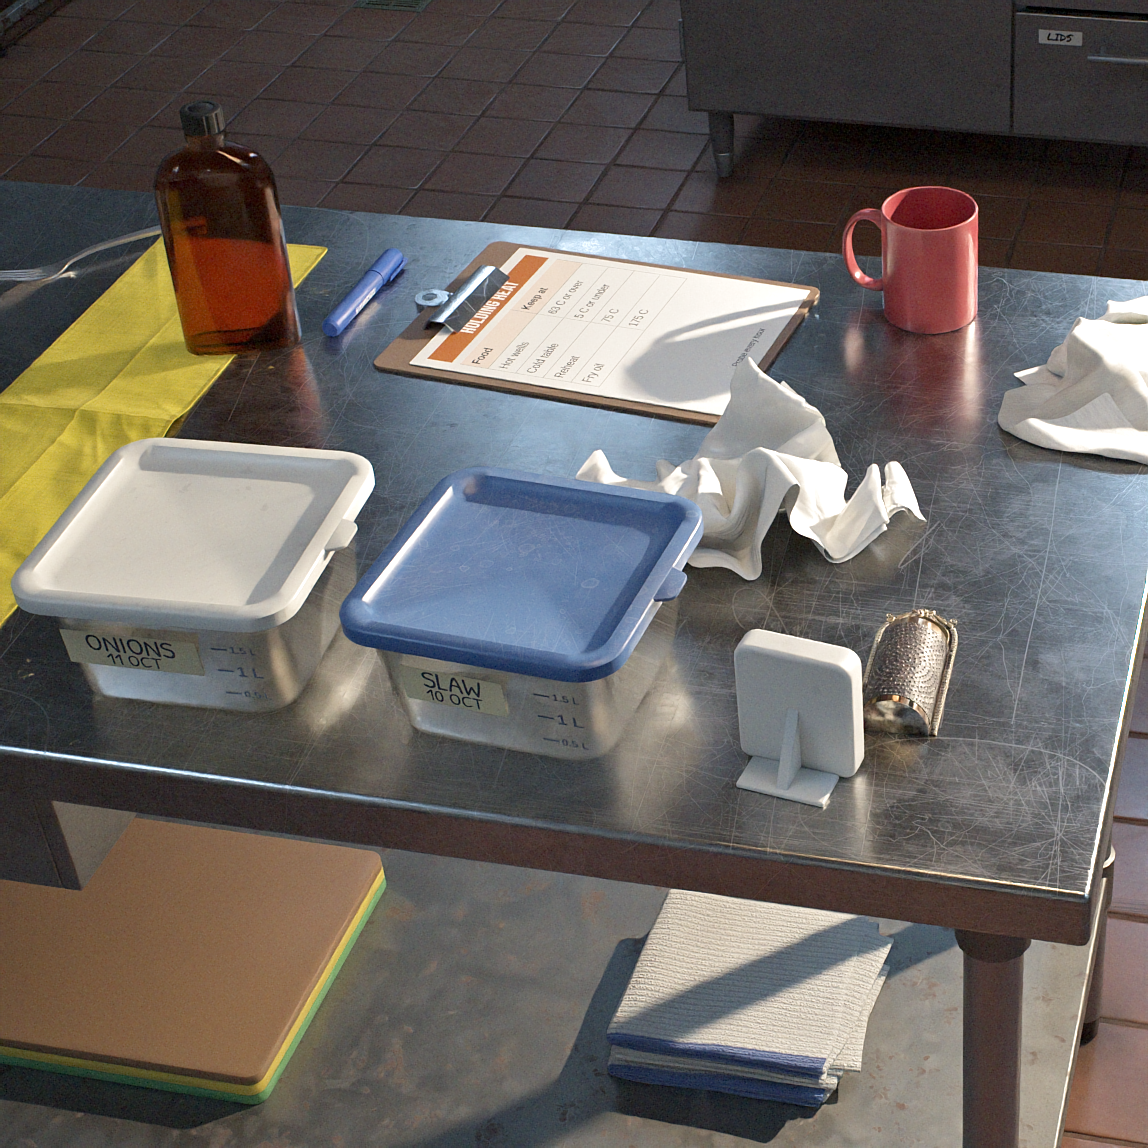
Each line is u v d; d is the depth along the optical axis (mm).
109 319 1848
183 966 2069
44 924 2116
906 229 1759
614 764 1384
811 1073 1947
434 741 1404
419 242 1955
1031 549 1565
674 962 2050
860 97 3831
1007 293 1867
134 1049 1987
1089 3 3642
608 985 2094
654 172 4080
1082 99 3747
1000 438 1684
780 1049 1961
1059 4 3654
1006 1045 1456
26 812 1530
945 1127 1952
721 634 1490
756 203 3972
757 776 1367
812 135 4200
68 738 1411
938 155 4124
